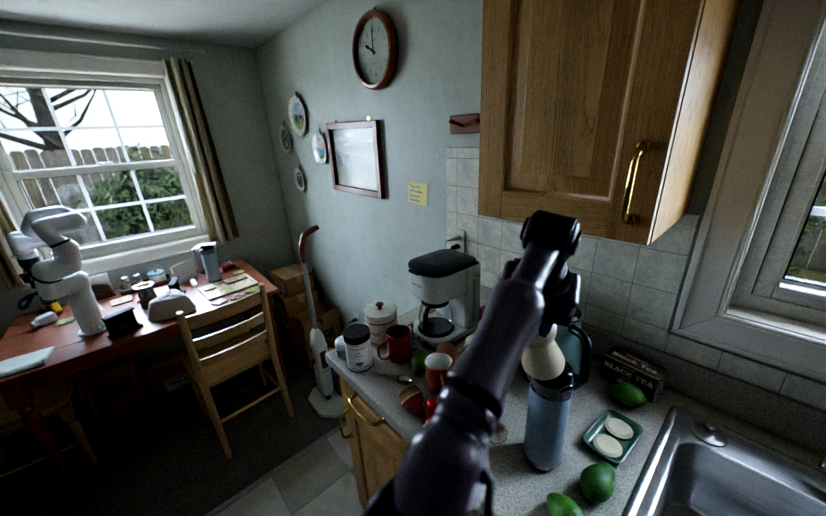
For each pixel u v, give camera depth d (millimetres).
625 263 912
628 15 527
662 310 876
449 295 1056
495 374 238
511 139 738
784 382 735
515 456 741
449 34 1140
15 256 1615
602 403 869
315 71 1850
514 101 709
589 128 609
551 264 320
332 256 2353
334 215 2156
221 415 2042
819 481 658
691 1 467
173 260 2342
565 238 330
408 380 980
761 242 750
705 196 754
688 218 782
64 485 1665
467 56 1111
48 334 1636
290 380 2308
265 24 1888
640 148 536
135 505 1556
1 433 1955
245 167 2512
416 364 988
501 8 668
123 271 2169
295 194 2549
